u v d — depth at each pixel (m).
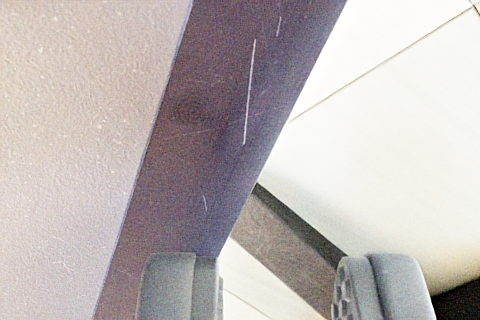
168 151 0.098
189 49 0.085
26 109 0.091
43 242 0.112
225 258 0.546
